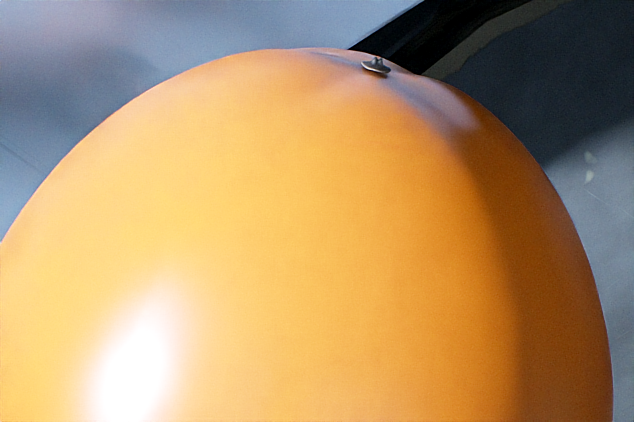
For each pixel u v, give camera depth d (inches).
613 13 10.75
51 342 6.63
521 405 6.61
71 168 7.08
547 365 6.70
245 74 6.89
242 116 6.66
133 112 7.06
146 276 6.45
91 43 8.75
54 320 6.65
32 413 6.64
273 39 8.78
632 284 12.82
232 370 6.29
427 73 11.08
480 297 6.50
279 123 6.62
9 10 8.55
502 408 6.55
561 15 10.74
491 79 11.14
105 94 9.02
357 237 6.37
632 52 11.01
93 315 6.53
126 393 6.39
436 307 6.41
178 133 6.72
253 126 6.62
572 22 10.79
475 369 6.48
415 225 6.45
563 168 11.82
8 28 8.64
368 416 6.33
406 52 11.35
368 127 6.60
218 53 8.84
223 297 6.33
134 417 6.37
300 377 6.28
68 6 8.55
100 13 8.60
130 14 8.61
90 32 8.69
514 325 6.58
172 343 6.35
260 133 6.59
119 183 6.72
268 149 6.53
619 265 12.64
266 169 6.48
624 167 11.84
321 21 8.70
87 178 6.89
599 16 10.76
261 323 6.30
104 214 6.68
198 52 8.83
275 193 6.42
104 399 6.43
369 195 6.44
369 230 6.39
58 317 6.64
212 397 6.30
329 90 6.78
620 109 11.40
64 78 8.92
